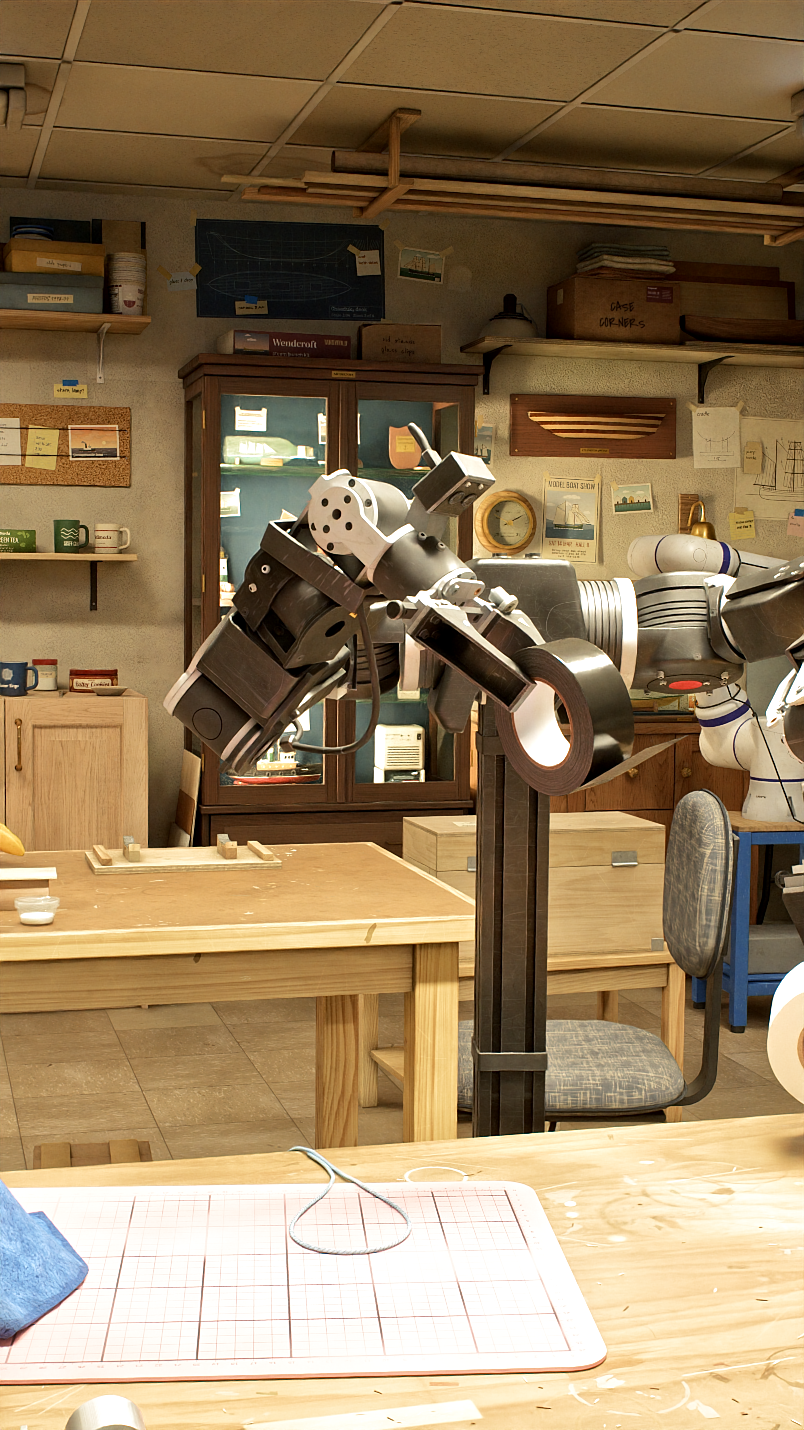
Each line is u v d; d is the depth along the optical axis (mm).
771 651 1543
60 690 5396
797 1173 1271
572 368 5841
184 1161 1285
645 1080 2745
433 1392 917
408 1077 2562
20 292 5113
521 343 5510
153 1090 4327
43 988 2397
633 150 4825
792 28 3759
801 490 6084
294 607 1322
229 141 4759
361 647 1568
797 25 3739
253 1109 4178
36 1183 1234
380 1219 1162
